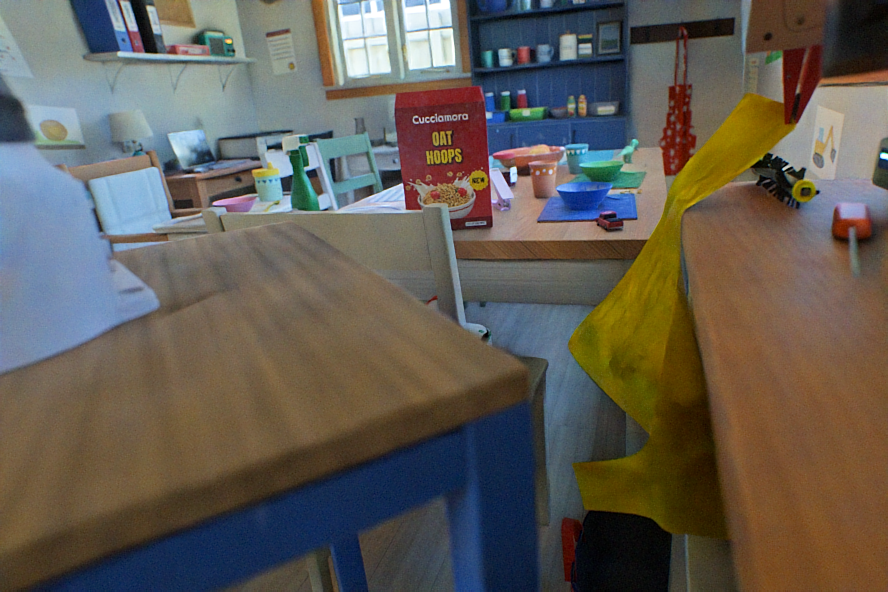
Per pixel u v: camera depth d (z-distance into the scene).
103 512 0.171
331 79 4.131
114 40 3.012
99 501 0.176
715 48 3.369
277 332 0.300
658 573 1.241
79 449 0.206
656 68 3.504
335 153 2.600
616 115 3.297
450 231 0.732
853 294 0.325
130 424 0.220
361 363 0.256
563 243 1.097
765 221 0.500
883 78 1.317
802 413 0.217
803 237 0.443
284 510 0.202
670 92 3.505
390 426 0.212
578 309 2.774
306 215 0.777
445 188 1.218
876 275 0.351
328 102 4.221
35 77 2.856
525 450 0.250
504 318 2.742
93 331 0.316
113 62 3.229
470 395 0.227
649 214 1.238
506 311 2.828
